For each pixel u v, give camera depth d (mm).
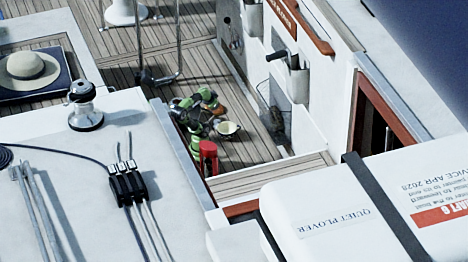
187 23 6687
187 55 6424
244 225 3619
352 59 4471
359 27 4628
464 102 2265
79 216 3777
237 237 3576
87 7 6861
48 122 4187
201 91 5316
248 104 6044
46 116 4216
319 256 3066
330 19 4665
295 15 4915
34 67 5425
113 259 3613
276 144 5606
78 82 4086
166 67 6337
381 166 3355
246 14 5538
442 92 2387
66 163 3997
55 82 5434
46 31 5885
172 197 3839
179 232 3702
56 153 4043
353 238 3117
